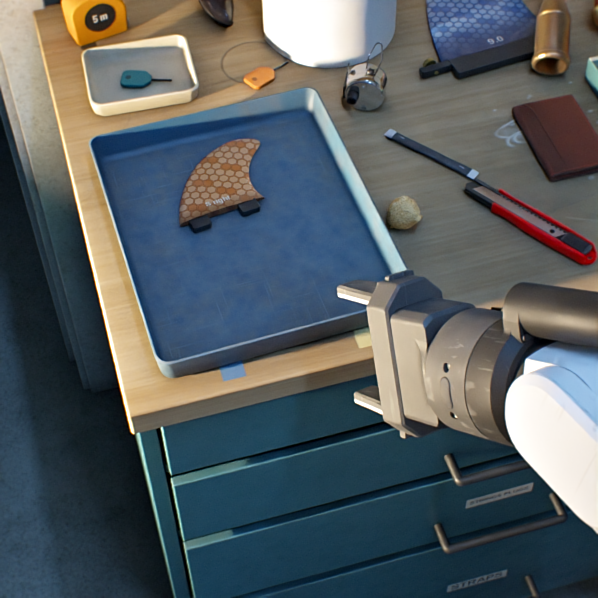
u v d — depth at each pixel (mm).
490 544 1529
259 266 1167
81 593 1814
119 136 1252
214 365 1085
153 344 1071
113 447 1977
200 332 1118
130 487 1929
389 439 1255
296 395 1143
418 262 1170
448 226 1200
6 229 2291
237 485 1240
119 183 1243
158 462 1191
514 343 767
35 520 1894
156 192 1234
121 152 1265
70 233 1737
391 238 1146
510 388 730
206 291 1149
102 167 1255
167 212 1215
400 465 1305
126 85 1332
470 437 1301
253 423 1159
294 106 1296
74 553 1857
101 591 1816
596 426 677
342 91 1331
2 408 2030
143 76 1340
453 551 1419
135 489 1926
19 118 1552
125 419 2011
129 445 1979
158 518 1274
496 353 767
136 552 1855
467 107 1310
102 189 1242
